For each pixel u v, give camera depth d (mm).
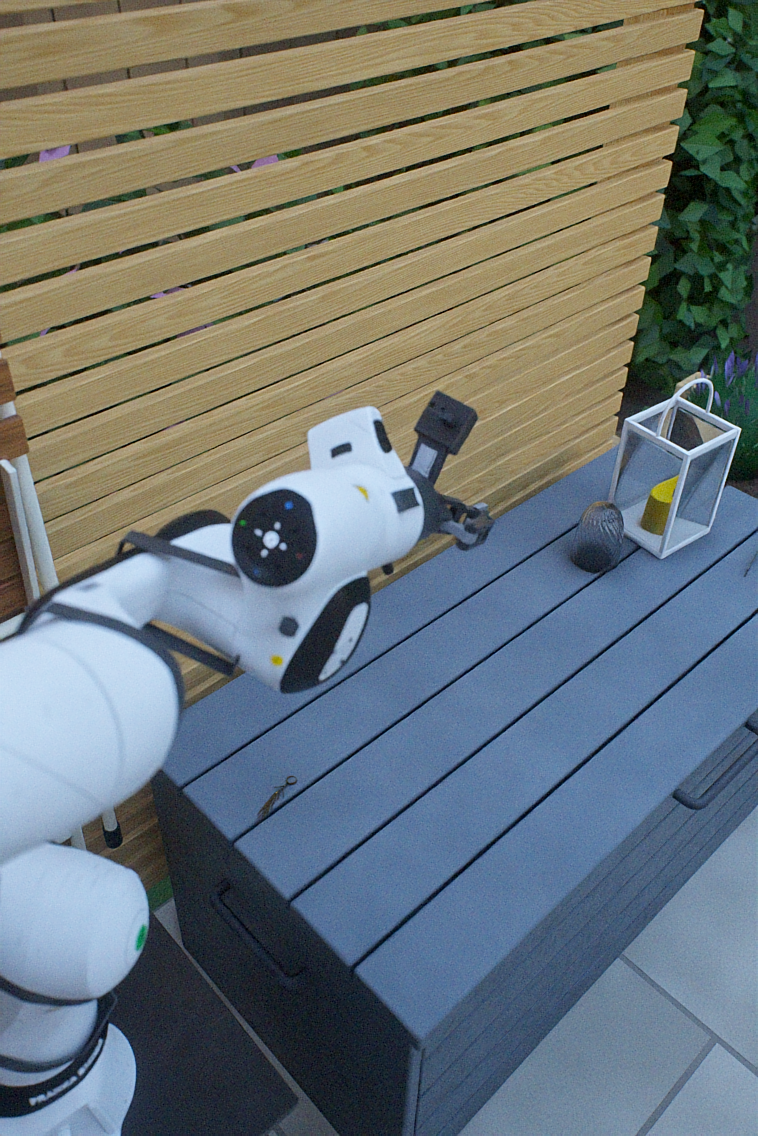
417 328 1486
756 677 1442
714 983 1662
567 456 2005
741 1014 1623
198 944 1599
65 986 735
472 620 1521
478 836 1220
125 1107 983
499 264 1540
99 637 560
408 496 791
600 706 1390
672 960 1691
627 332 1932
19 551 1069
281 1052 1506
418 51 1222
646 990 1649
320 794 1262
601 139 1569
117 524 1249
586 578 1605
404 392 1529
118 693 534
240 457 1345
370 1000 1084
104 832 1444
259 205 1165
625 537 1691
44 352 1060
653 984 1658
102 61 954
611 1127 1487
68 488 1167
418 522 814
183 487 1297
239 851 1199
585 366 1888
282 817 1234
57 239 1009
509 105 1384
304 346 1327
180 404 1225
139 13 964
